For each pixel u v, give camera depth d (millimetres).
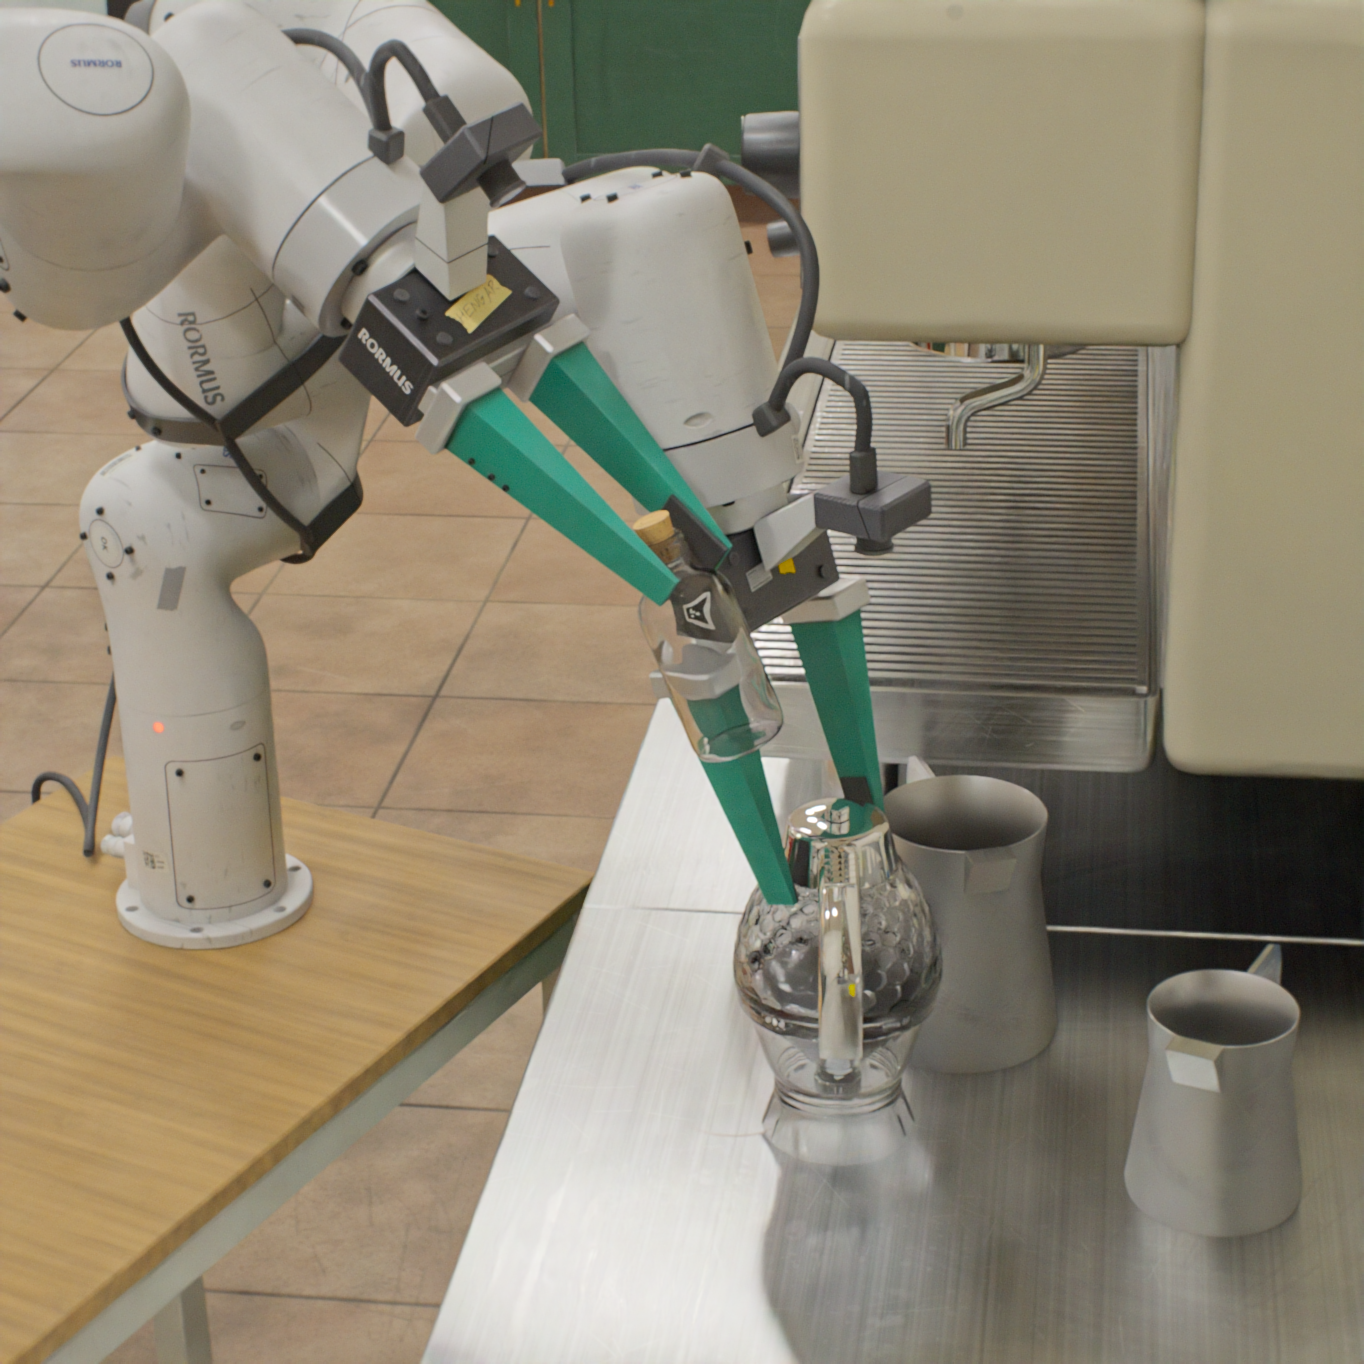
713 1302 1239
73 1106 1684
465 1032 1814
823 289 1435
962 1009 1388
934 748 1535
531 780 3742
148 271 1177
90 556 1779
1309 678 1480
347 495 1832
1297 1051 1409
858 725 1309
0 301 5728
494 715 3923
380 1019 1764
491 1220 1298
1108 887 1564
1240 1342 1206
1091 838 1615
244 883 1854
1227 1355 1198
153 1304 1572
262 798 1846
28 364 5361
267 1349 2682
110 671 4087
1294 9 1354
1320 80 1358
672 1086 1395
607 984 1484
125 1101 1688
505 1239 1285
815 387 1972
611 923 1541
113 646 1805
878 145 1400
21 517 4645
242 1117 1669
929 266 1421
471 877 1926
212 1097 1689
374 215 1159
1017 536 1713
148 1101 1687
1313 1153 1330
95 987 1808
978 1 1378
